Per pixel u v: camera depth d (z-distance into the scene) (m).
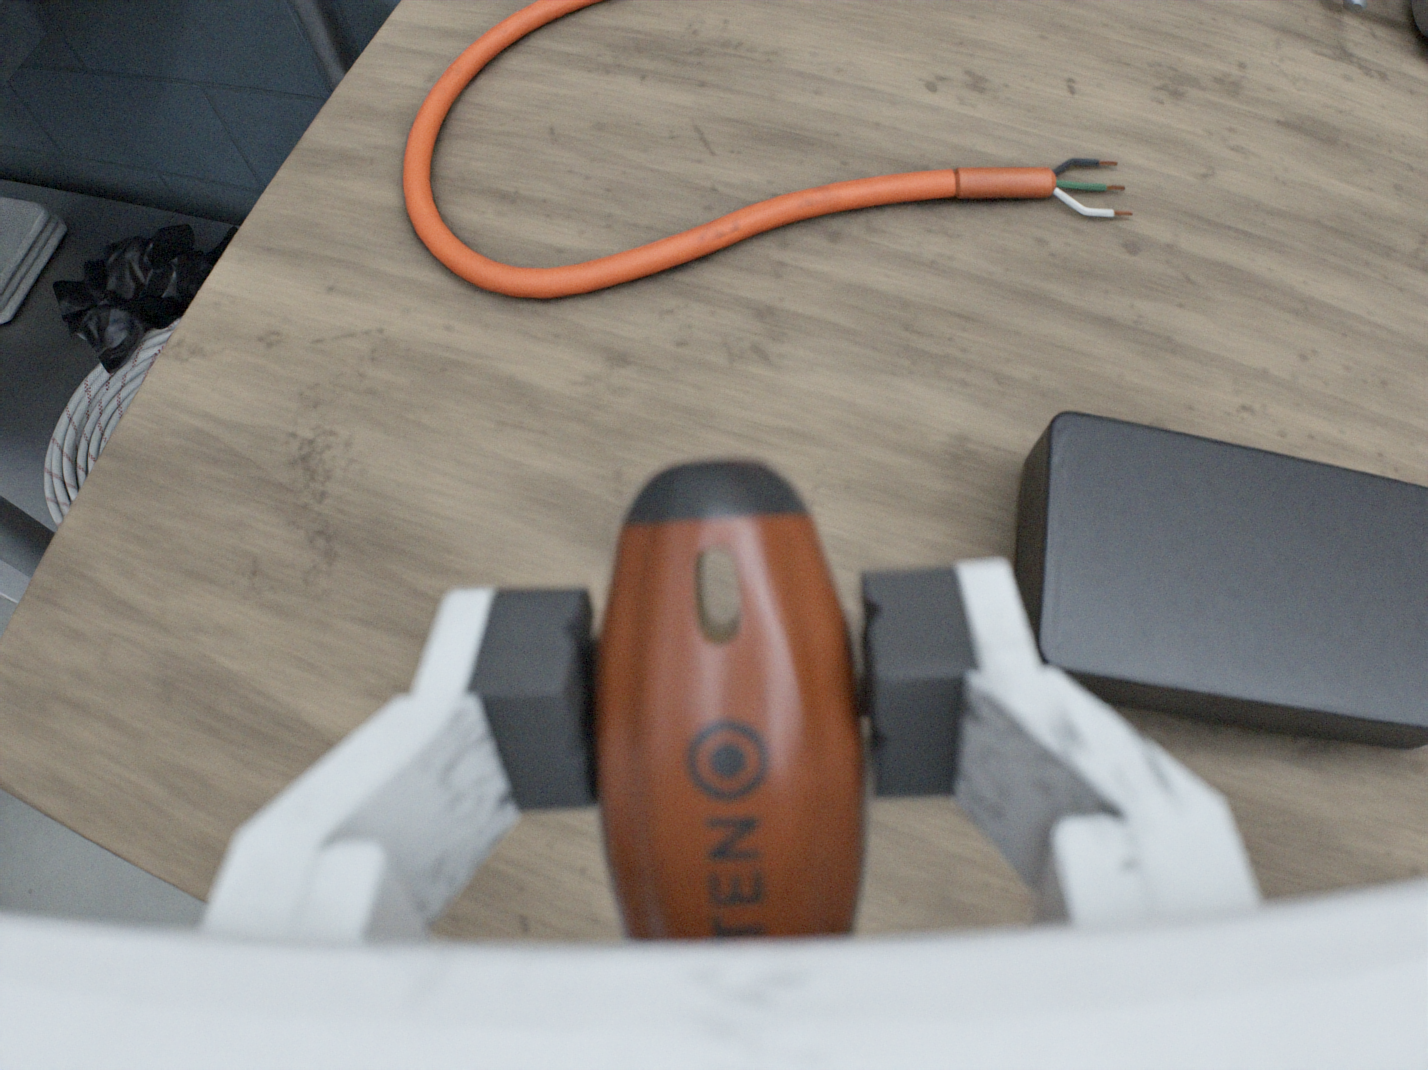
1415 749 0.248
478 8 0.391
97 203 1.358
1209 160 0.333
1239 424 0.291
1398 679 0.229
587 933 0.250
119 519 0.308
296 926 0.072
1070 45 0.359
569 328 0.322
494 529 0.296
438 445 0.309
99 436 1.180
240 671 0.285
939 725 0.092
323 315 0.333
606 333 0.320
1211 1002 0.052
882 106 0.351
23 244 1.265
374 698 0.279
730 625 0.108
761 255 0.328
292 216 0.353
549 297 0.324
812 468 0.296
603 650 0.098
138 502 0.310
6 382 1.242
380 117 0.369
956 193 0.327
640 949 0.062
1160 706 0.245
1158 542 0.243
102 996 0.060
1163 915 0.065
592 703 0.107
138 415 0.324
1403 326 0.301
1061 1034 0.053
